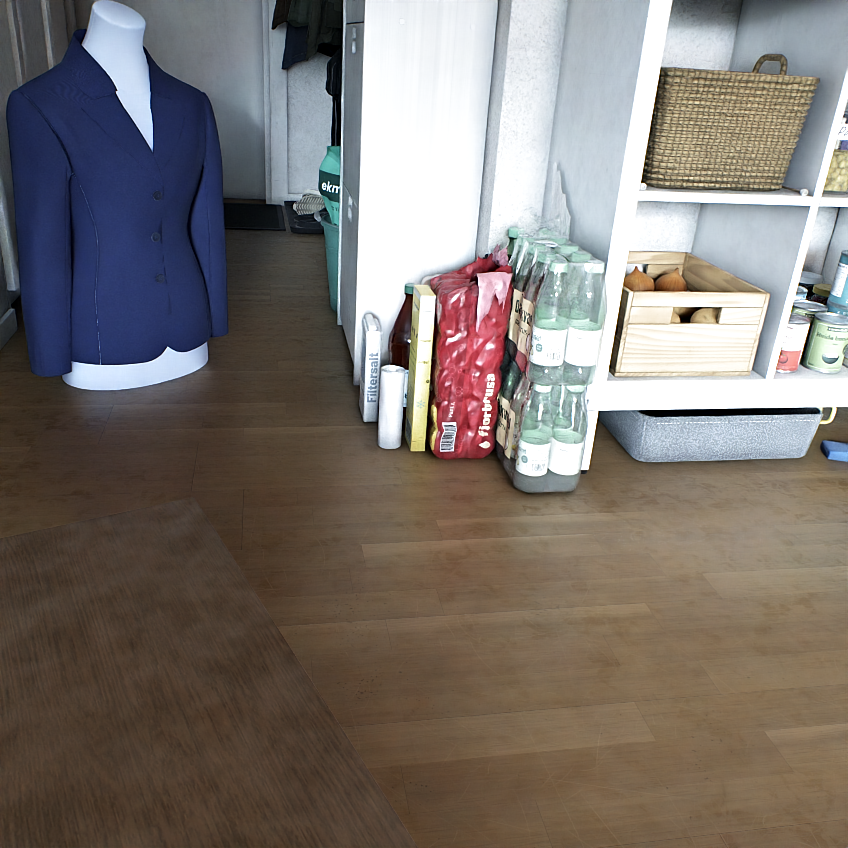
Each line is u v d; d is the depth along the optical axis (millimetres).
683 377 1610
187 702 436
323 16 3297
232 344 2215
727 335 1594
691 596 1302
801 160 1515
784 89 1417
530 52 1662
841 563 1419
